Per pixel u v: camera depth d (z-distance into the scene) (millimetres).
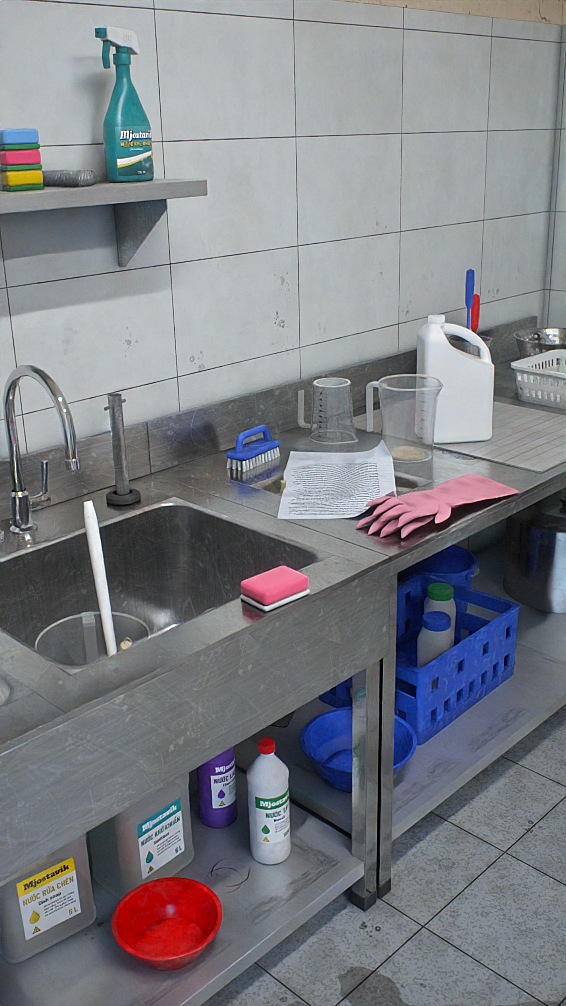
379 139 2474
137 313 2068
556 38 2924
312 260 2407
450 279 2834
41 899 1723
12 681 1367
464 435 2307
